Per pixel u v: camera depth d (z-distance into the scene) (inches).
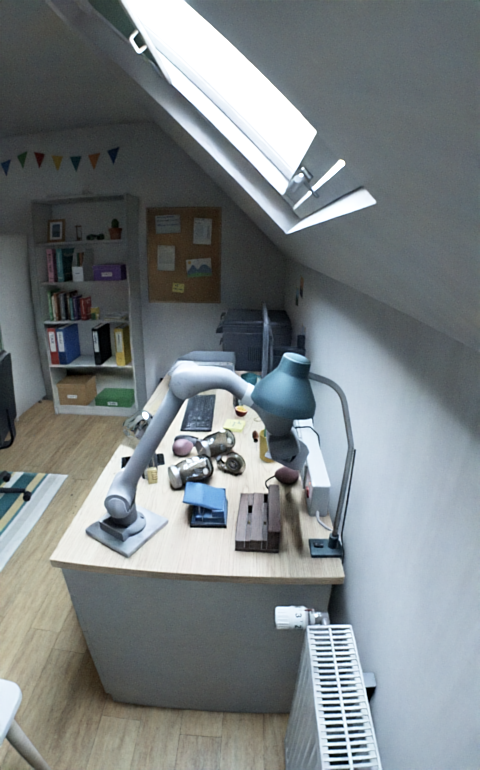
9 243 111.69
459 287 12.37
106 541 36.29
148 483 46.94
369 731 20.78
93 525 38.32
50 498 87.33
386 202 12.28
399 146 8.42
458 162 6.86
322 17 6.24
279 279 126.78
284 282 127.10
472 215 8.04
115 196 108.42
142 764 37.77
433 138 6.93
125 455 52.98
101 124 107.70
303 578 33.88
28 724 40.28
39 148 111.13
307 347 71.54
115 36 44.49
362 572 31.37
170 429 60.86
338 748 21.08
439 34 4.41
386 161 9.72
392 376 26.95
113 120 104.76
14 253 115.15
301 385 29.41
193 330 133.59
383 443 28.39
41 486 91.52
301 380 29.48
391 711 21.35
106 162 113.41
